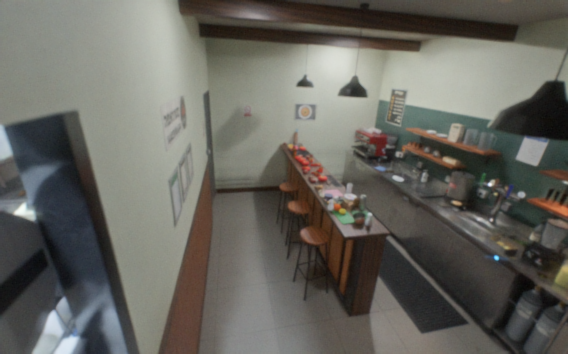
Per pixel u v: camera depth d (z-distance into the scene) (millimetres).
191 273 2086
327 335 2487
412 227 3540
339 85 4997
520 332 2343
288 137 5174
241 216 4486
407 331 2561
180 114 1922
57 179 611
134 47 1044
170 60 1675
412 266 3441
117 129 861
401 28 2445
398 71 4634
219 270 3244
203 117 3526
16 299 578
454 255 2874
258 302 2814
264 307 2757
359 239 2405
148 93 1201
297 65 4699
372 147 4991
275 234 4023
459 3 2034
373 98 5242
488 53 3015
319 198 2944
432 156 3709
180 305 1650
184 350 1719
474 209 3168
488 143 3054
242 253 3568
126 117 939
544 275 2124
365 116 5353
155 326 1177
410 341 2464
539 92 928
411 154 4377
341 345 2400
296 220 4436
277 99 4851
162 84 1455
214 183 5108
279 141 5166
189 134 2314
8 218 574
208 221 3566
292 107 4966
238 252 3584
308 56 4681
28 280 613
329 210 2677
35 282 644
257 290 2969
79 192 632
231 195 5237
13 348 575
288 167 5286
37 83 511
